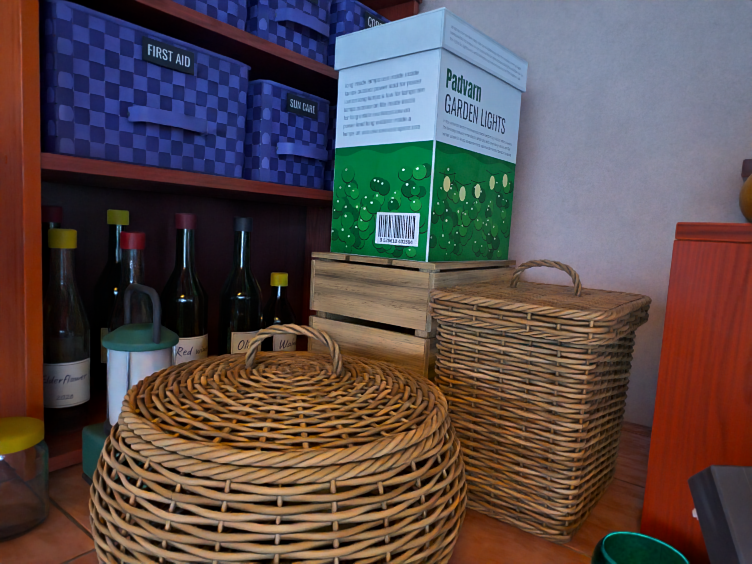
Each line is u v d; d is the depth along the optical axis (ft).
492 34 3.348
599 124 2.979
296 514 1.036
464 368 1.888
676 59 2.731
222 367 1.489
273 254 4.047
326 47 3.047
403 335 2.301
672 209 2.776
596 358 1.680
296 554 1.018
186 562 1.022
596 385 1.711
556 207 3.152
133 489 1.098
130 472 1.137
